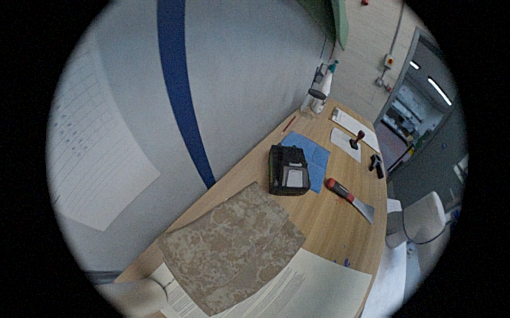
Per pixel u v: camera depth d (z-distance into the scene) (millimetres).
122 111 87
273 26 198
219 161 361
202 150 270
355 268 123
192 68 144
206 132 254
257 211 214
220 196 230
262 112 424
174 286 90
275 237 184
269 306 91
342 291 91
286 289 116
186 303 71
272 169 238
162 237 144
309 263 149
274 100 450
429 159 435
